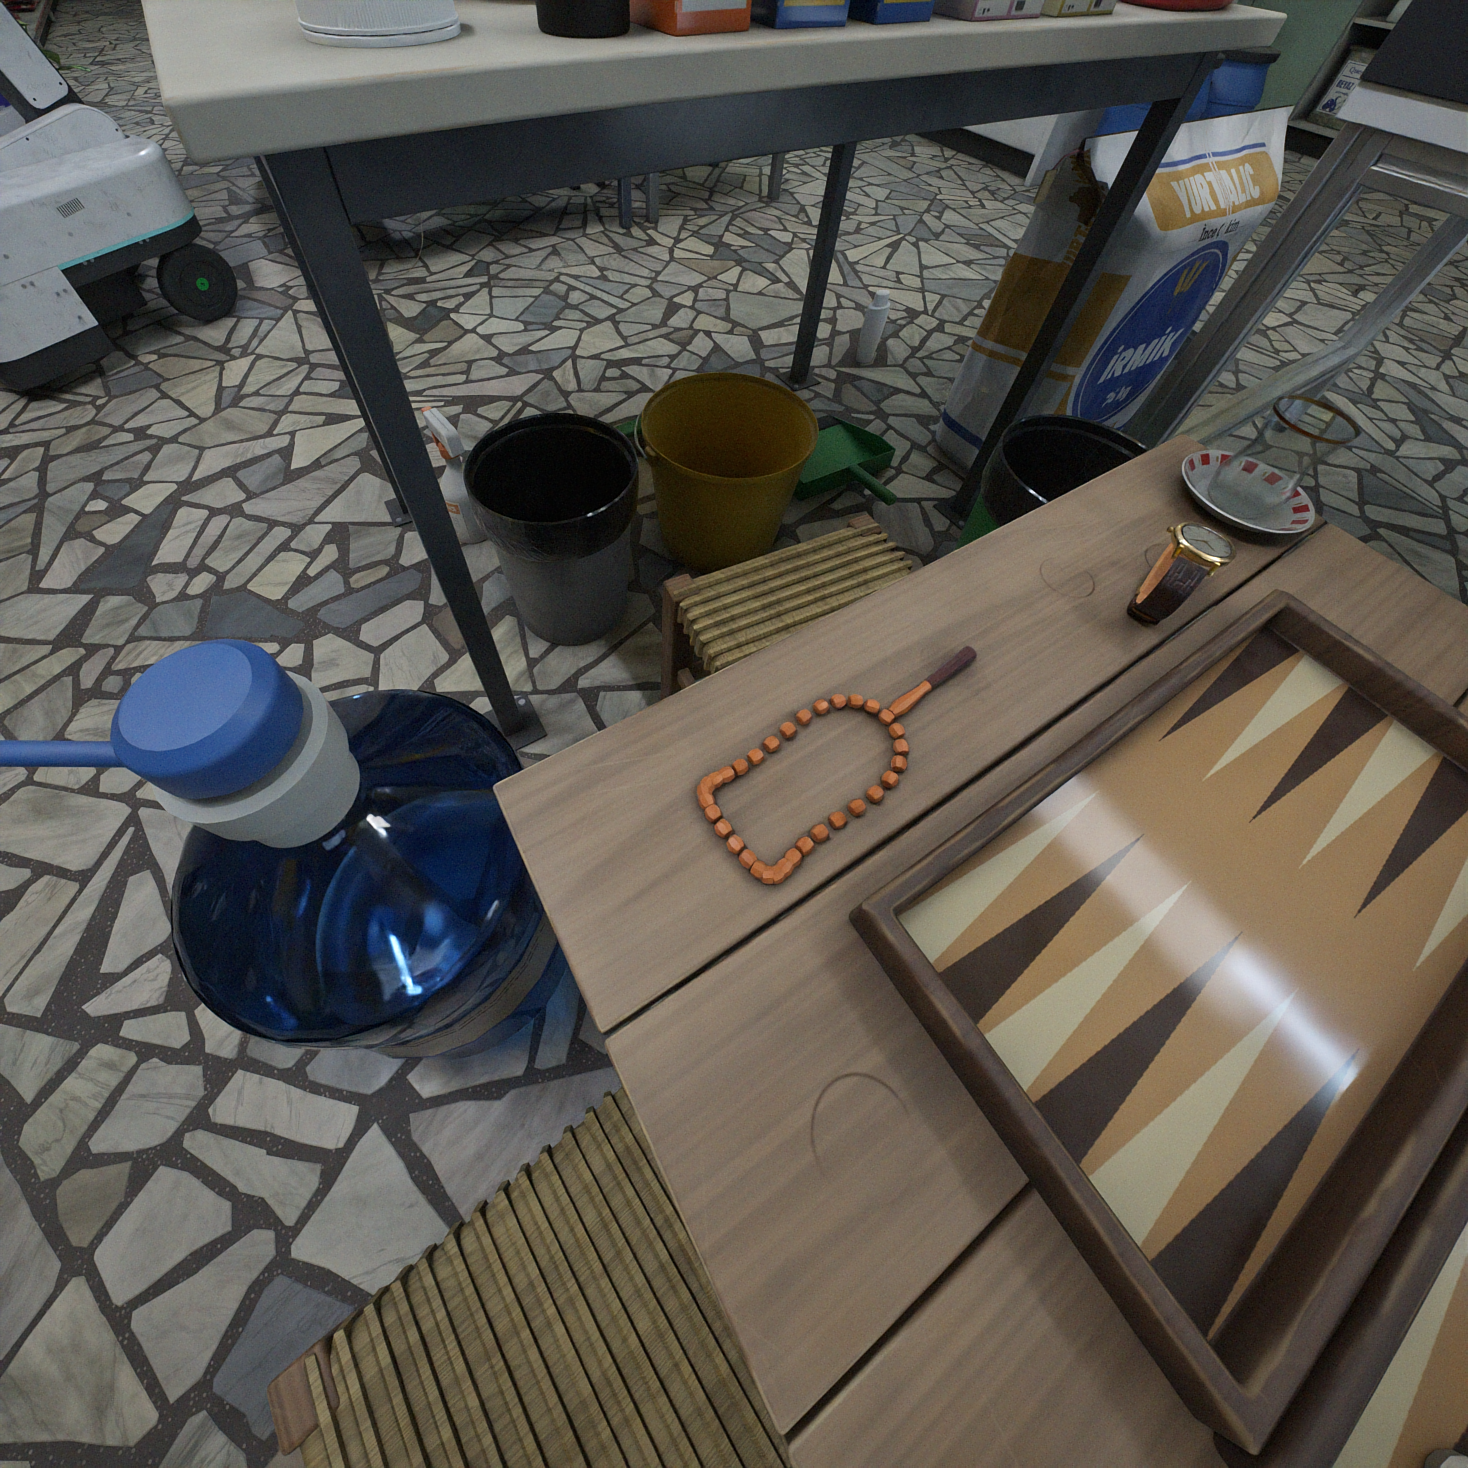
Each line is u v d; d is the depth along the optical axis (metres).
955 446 1.301
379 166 0.359
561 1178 0.391
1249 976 0.289
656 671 0.980
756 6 0.424
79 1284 0.541
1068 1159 0.228
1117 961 0.292
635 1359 0.339
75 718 0.892
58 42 3.721
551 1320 0.348
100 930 0.723
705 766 0.356
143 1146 0.603
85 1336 0.521
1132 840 0.329
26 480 1.207
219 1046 0.658
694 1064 0.268
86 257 1.313
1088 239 0.829
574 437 0.916
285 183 0.341
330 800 0.364
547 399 1.427
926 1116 0.259
